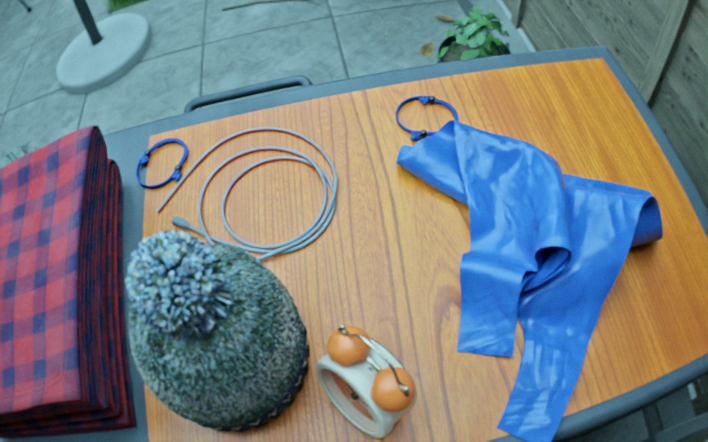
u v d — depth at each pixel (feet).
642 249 1.698
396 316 1.631
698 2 1.988
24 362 1.250
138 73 5.171
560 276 1.550
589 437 2.967
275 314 1.247
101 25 5.502
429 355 1.554
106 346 1.442
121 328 1.619
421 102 2.126
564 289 1.543
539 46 4.157
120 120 4.787
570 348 1.512
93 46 5.188
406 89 2.172
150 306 0.992
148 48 5.406
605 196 1.559
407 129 2.021
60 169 1.641
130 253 1.811
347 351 1.239
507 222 1.733
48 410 1.193
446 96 2.139
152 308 0.994
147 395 1.509
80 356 1.237
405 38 5.150
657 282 1.622
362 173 1.942
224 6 5.718
